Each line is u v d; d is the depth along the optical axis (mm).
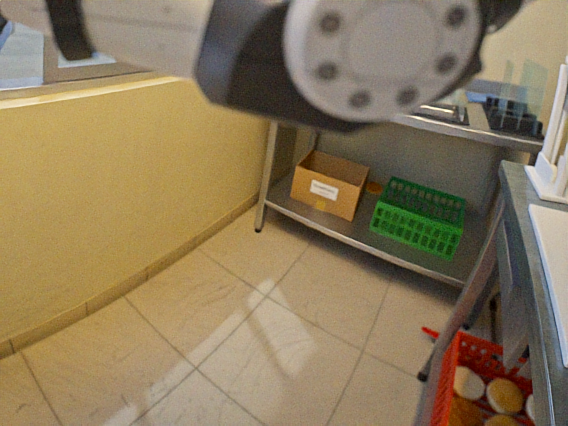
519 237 380
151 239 1113
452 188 1393
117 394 603
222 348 814
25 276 716
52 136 797
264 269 1224
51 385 584
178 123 1180
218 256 1299
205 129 1309
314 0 102
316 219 1321
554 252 299
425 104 120
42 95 823
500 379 425
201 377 696
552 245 315
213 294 1068
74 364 675
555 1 1133
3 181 688
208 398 623
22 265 713
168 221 1181
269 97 124
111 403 571
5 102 727
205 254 1307
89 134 888
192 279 1143
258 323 928
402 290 1034
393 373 659
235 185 1548
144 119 1050
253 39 116
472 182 1326
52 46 850
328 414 555
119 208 986
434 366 549
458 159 1397
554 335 183
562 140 1048
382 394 592
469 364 514
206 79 138
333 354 772
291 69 116
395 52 103
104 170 934
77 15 140
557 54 1114
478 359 598
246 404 606
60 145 816
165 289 1072
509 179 558
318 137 1981
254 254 1324
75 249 852
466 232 1111
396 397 571
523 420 308
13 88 761
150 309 960
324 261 1268
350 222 1288
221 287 1109
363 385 636
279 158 1921
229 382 682
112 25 144
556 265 274
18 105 726
